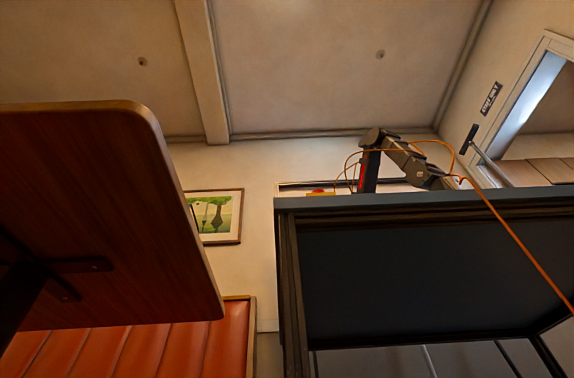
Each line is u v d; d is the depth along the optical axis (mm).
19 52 2181
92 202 511
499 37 1997
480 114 2211
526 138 2729
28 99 2442
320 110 2658
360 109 2672
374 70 2420
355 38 2234
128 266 663
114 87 2408
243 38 2193
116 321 874
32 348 1292
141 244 606
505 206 563
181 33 2147
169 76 2367
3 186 474
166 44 2195
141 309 825
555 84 2433
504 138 2085
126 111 393
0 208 510
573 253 728
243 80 2422
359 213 554
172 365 1216
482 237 655
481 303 923
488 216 550
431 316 980
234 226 1974
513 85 1874
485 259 726
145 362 1229
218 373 1185
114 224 556
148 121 409
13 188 479
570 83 2434
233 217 2033
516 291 872
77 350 1292
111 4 1996
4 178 463
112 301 781
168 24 2101
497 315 1005
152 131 417
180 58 2272
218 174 2397
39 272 612
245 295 1495
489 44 2091
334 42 2247
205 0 1956
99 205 517
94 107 390
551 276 813
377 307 903
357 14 2118
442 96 2622
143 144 431
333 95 2560
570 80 2414
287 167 2454
